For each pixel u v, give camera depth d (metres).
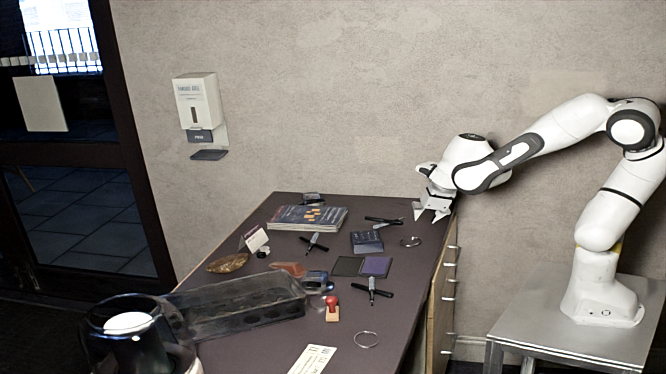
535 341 1.554
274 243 1.915
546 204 2.081
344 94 2.066
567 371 2.389
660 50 1.717
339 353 1.382
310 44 2.003
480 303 2.367
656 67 1.747
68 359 2.653
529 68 1.859
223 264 1.701
